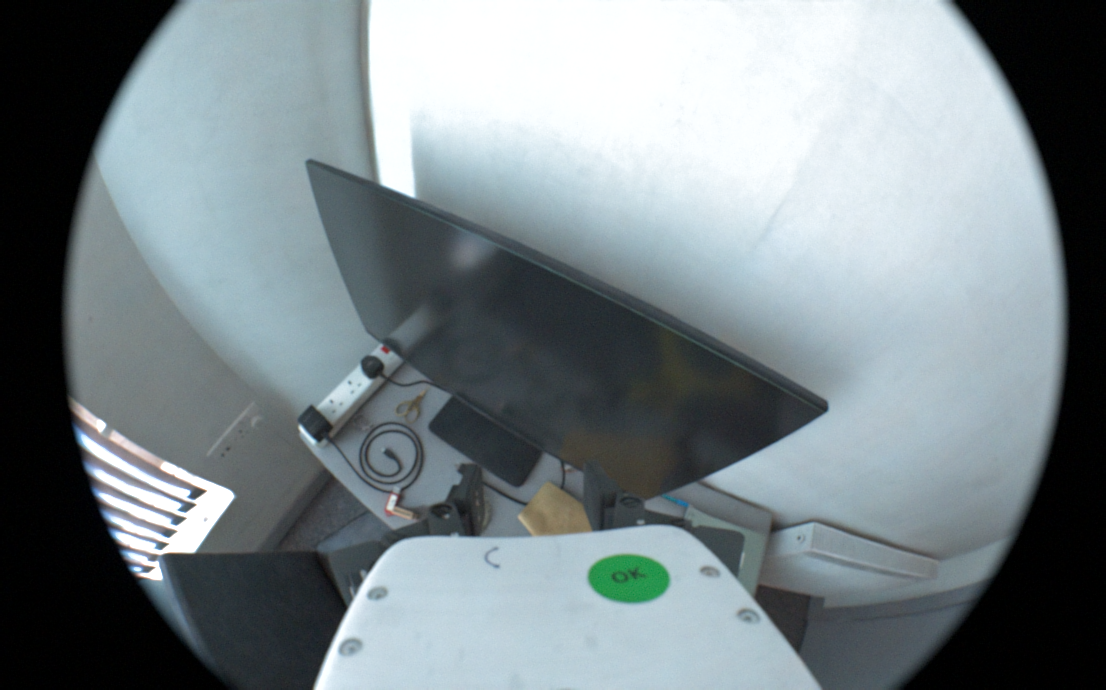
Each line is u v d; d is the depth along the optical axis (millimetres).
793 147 191
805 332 288
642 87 221
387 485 470
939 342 188
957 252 138
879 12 75
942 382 202
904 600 392
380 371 570
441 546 71
